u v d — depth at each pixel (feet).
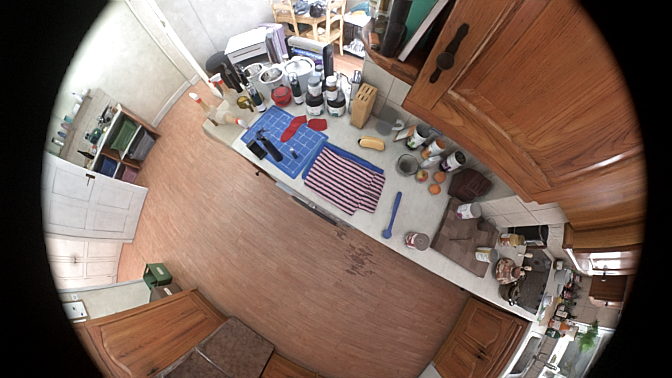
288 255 4.904
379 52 0.894
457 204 2.311
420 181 2.437
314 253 4.965
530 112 0.510
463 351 3.207
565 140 0.420
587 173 0.376
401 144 2.644
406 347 4.267
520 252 2.288
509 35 0.313
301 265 4.854
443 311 4.615
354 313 4.561
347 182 2.323
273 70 2.662
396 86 1.948
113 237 3.094
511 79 0.468
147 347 1.140
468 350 3.078
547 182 0.702
